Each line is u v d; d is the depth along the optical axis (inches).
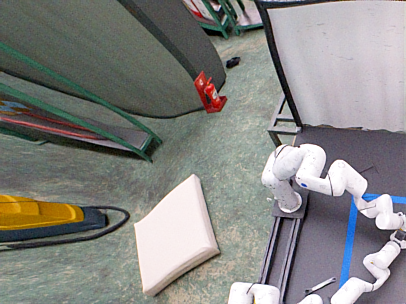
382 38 49.43
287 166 47.47
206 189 103.68
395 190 67.11
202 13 139.16
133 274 91.86
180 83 98.60
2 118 104.52
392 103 64.45
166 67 93.04
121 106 119.69
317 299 46.43
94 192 105.70
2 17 101.50
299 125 72.29
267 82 122.36
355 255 61.78
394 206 65.68
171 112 116.62
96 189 106.27
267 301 45.35
